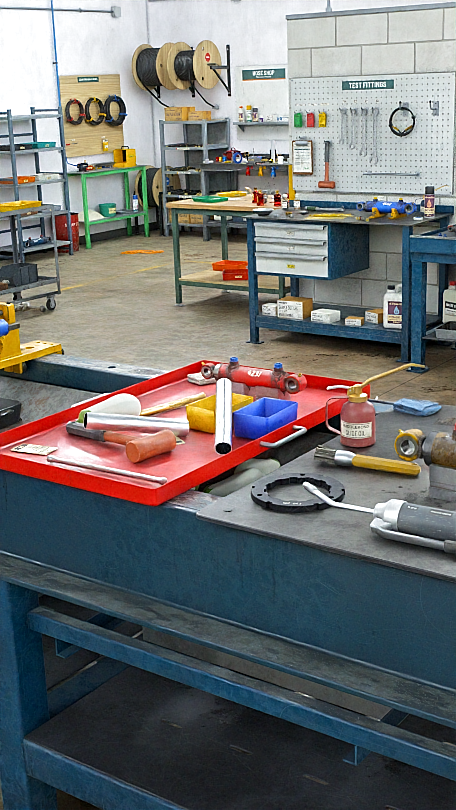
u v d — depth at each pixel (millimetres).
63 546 2465
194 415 2693
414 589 1940
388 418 2718
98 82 12915
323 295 8173
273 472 2376
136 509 2299
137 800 2401
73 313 9141
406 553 1951
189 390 3063
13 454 2584
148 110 13729
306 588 2084
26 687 2583
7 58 11774
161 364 7379
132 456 2483
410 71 7332
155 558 2303
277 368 2871
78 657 2945
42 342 3611
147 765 2469
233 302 9343
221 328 8381
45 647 3005
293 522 2105
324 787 2370
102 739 2573
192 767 2456
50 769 2559
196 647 2612
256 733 2573
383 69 7441
